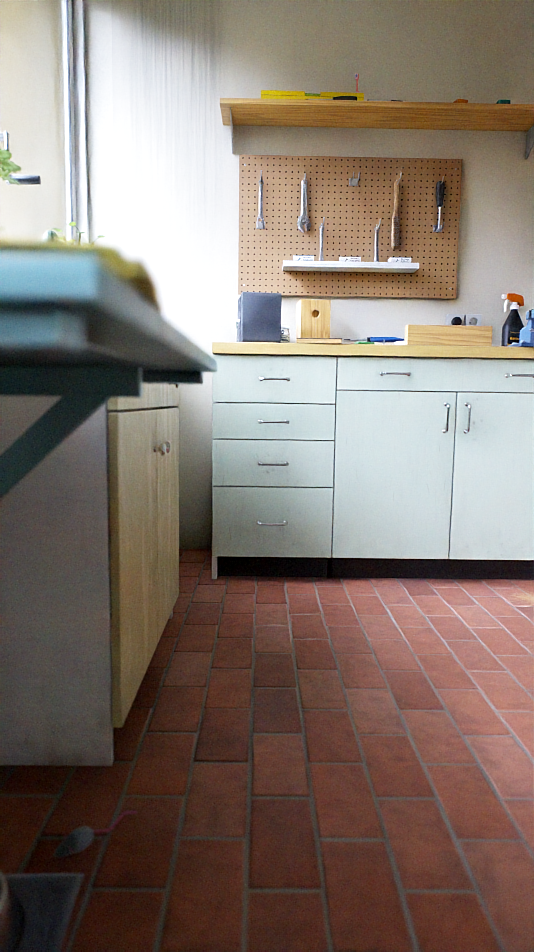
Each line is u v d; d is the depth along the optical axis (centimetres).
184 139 264.0
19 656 113.1
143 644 135.2
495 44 261.0
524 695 146.5
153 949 77.6
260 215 263.4
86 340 44.9
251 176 263.7
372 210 265.9
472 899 86.1
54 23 257.8
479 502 232.3
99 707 114.4
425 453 229.9
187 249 269.2
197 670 157.2
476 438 229.5
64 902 83.8
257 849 95.0
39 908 82.7
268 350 223.0
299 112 250.5
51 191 265.5
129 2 257.6
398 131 264.6
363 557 234.2
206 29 259.1
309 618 196.1
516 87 263.0
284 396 227.0
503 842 97.3
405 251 268.0
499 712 138.5
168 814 102.7
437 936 80.0
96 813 102.7
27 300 26.5
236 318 272.8
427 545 234.0
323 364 225.8
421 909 84.2
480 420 228.8
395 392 227.2
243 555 233.6
